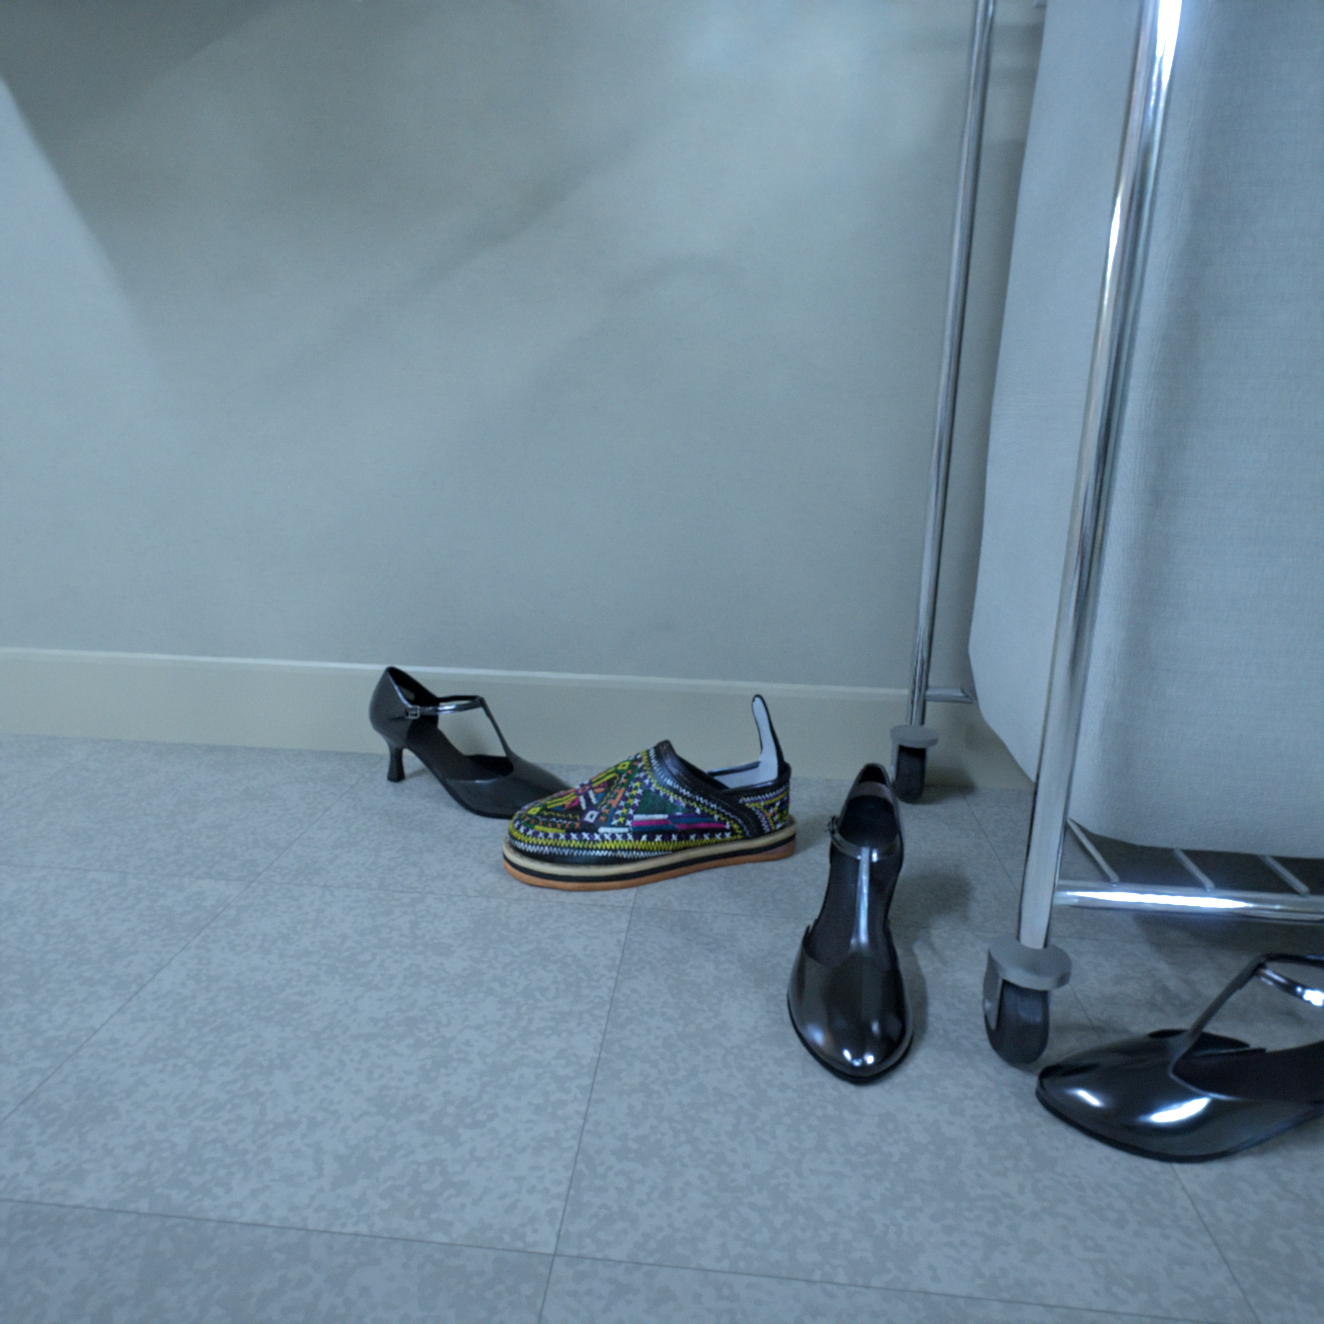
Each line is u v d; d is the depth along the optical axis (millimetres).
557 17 832
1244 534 490
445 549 962
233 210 899
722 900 731
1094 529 464
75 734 1048
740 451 909
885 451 897
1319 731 513
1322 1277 421
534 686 983
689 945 669
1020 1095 529
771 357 885
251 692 1015
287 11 852
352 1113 505
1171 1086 489
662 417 908
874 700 952
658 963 646
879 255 855
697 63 830
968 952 668
